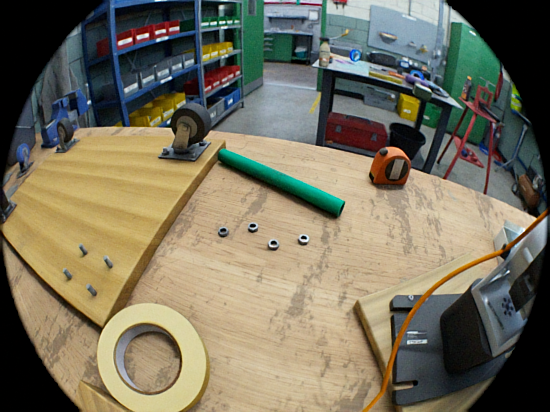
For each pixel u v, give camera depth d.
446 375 0.167
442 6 1.083
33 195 0.365
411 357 0.191
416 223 0.360
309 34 4.719
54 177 0.411
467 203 0.403
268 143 0.517
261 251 0.320
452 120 2.771
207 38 2.270
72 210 0.332
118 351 0.196
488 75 1.980
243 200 0.388
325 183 0.423
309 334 0.243
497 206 0.403
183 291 0.274
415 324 0.217
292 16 4.755
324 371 0.212
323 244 0.330
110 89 1.177
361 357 0.220
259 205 0.381
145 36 1.128
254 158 0.473
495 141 2.703
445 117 1.339
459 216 0.375
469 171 2.243
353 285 0.285
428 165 1.643
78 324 0.218
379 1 2.257
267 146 0.507
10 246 0.281
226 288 0.281
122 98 1.173
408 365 0.185
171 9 1.516
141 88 1.337
